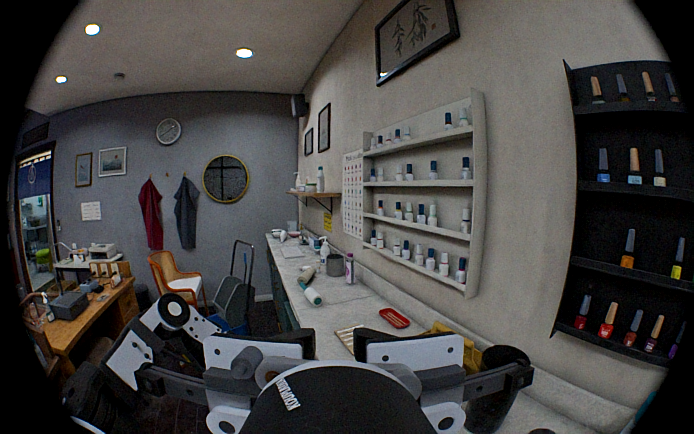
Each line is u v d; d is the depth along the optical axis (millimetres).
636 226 239
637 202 236
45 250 2015
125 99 1755
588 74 284
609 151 283
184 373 1319
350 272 1212
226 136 2405
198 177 2318
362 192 1260
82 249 1460
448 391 73
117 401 131
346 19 1304
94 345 728
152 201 2071
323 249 1569
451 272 715
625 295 249
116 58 1038
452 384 77
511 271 524
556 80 363
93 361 619
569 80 300
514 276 515
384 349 85
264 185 2667
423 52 724
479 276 614
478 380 76
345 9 1194
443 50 661
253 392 69
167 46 1208
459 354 87
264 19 1216
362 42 1169
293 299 1048
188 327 283
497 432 322
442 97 703
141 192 1984
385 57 966
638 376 158
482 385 75
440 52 675
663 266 172
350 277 1215
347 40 1354
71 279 1528
